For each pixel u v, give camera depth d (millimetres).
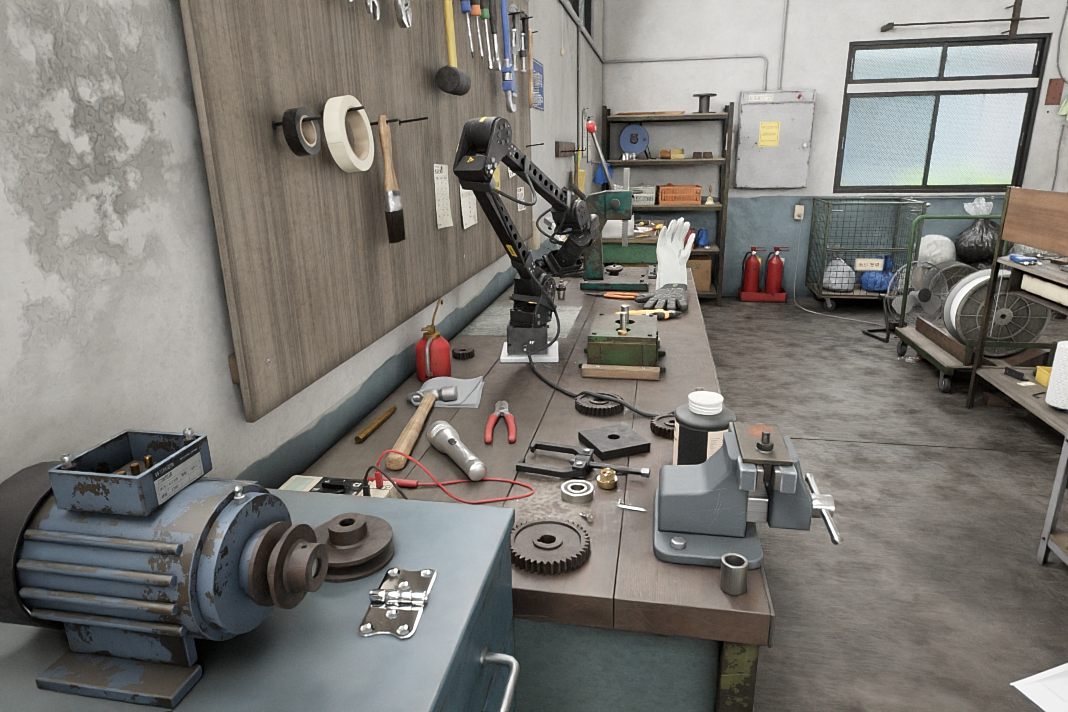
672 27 5668
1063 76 5264
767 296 5933
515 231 1469
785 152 5653
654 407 1277
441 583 574
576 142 4297
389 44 1258
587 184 5032
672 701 795
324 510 695
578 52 4165
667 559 794
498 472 1029
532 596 754
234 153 814
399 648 499
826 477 2782
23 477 493
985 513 2489
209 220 821
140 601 441
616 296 2214
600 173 5358
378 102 1219
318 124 1010
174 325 768
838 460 2930
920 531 2381
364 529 603
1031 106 5406
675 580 763
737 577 728
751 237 6053
